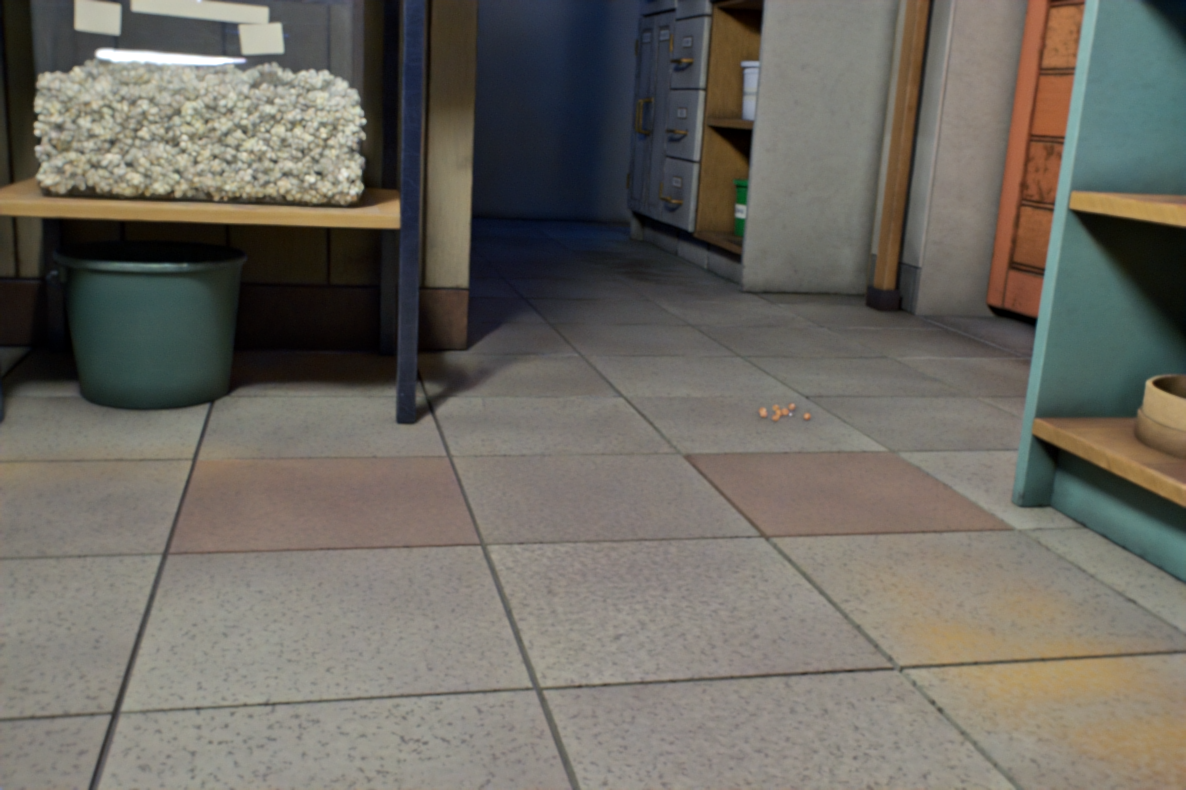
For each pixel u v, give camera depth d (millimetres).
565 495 1343
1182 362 1396
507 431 1587
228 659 915
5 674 872
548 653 957
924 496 1417
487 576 1102
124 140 1493
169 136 1509
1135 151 1313
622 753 815
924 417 1797
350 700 868
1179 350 1391
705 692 907
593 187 4444
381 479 1360
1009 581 1167
